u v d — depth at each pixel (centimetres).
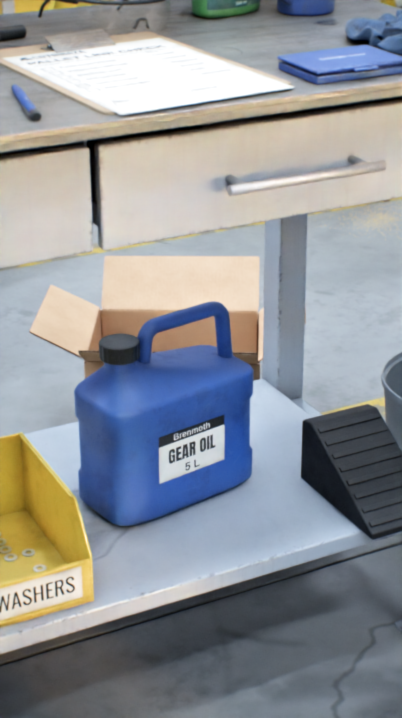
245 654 194.5
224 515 186.1
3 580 171.0
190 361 184.6
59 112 138.3
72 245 145.5
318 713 182.9
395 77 151.1
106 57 159.2
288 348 219.2
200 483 186.7
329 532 182.0
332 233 353.7
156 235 149.8
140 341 179.2
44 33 173.4
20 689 187.7
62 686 188.3
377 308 308.5
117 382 176.7
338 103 154.8
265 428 208.8
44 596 164.3
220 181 150.9
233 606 205.1
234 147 150.1
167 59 158.1
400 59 152.0
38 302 312.7
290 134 152.8
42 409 264.1
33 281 324.5
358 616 202.6
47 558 175.5
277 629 199.8
